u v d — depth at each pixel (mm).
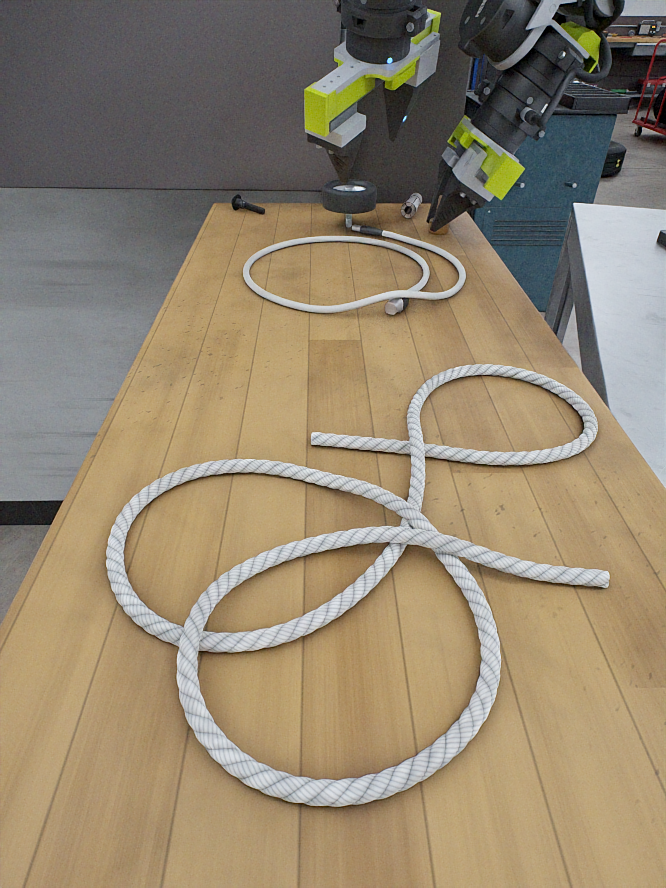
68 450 1599
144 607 240
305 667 227
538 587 258
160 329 458
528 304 502
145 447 337
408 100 573
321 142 514
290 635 231
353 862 175
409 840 180
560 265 1007
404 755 200
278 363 416
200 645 227
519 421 361
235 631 239
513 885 171
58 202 1206
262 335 451
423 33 542
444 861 176
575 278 808
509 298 511
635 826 184
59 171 723
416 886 171
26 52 649
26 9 625
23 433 1561
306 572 264
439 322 472
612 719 211
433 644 235
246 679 222
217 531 284
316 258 587
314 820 184
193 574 263
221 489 309
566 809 187
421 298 485
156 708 213
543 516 294
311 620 235
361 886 171
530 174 2606
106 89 669
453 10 667
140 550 274
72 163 718
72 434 1566
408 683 222
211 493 306
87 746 202
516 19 498
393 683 221
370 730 207
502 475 320
